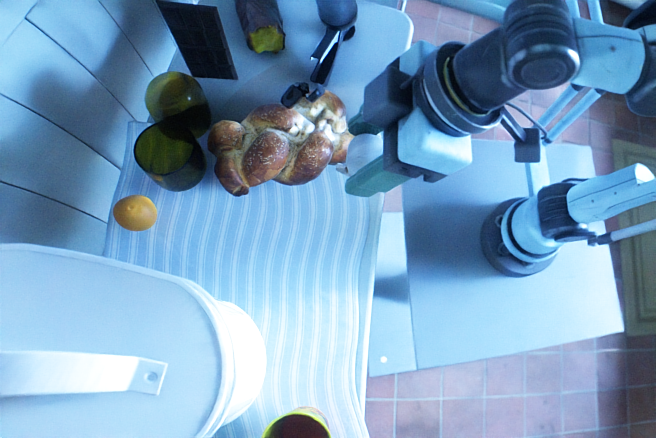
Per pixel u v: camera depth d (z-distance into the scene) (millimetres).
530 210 715
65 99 441
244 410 458
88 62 466
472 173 863
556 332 853
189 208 493
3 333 244
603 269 955
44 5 399
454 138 309
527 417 1502
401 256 1440
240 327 413
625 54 279
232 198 528
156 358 284
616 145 2110
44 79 411
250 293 509
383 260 1404
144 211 428
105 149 529
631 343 1824
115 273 284
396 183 347
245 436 452
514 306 825
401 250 1446
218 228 508
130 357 269
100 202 534
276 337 511
